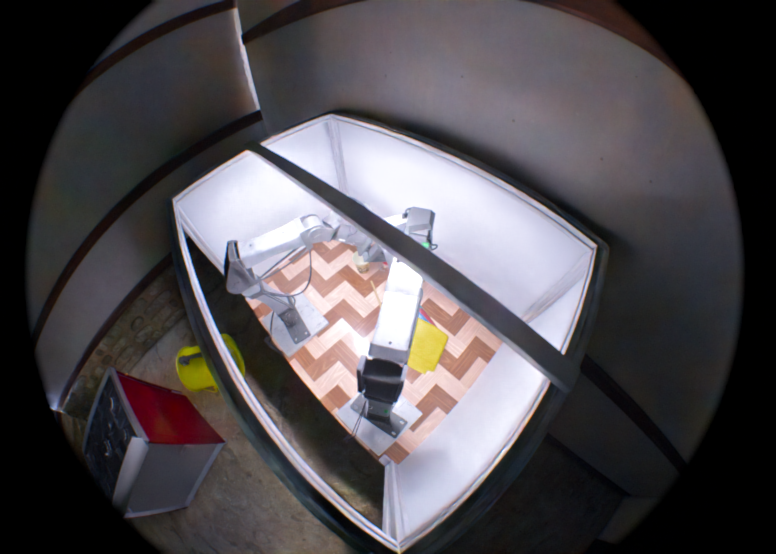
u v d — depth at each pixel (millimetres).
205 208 607
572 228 381
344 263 1046
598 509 620
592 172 326
